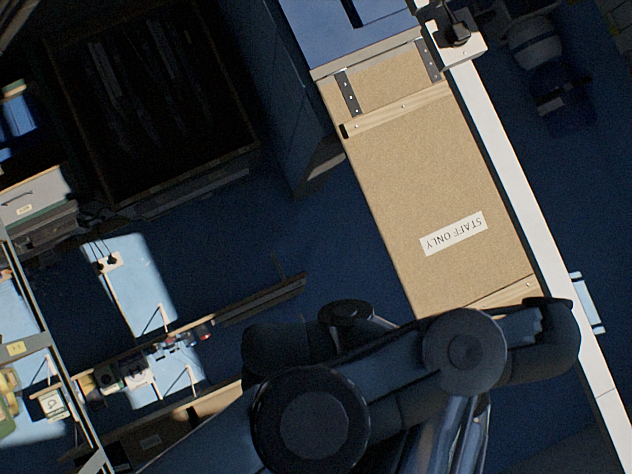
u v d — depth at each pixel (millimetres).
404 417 163
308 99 2323
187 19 3660
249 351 222
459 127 2311
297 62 2324
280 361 221
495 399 4241
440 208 2326
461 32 1199
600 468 3662
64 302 4097
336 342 222
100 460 2292
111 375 3900
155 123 4152
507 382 172
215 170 3572
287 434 154
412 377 163
